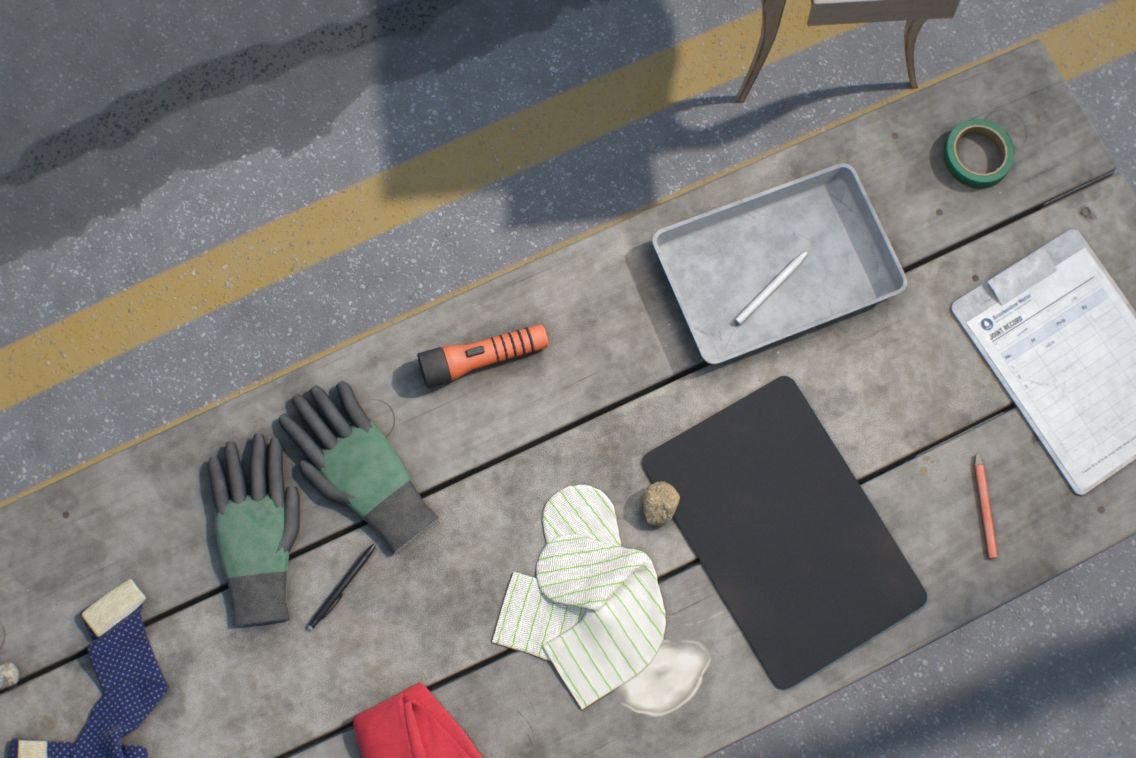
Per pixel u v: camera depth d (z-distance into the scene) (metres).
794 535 2.127
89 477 2.150
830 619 2.098
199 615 2.103
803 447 2.157
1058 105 2.292
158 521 2.135
